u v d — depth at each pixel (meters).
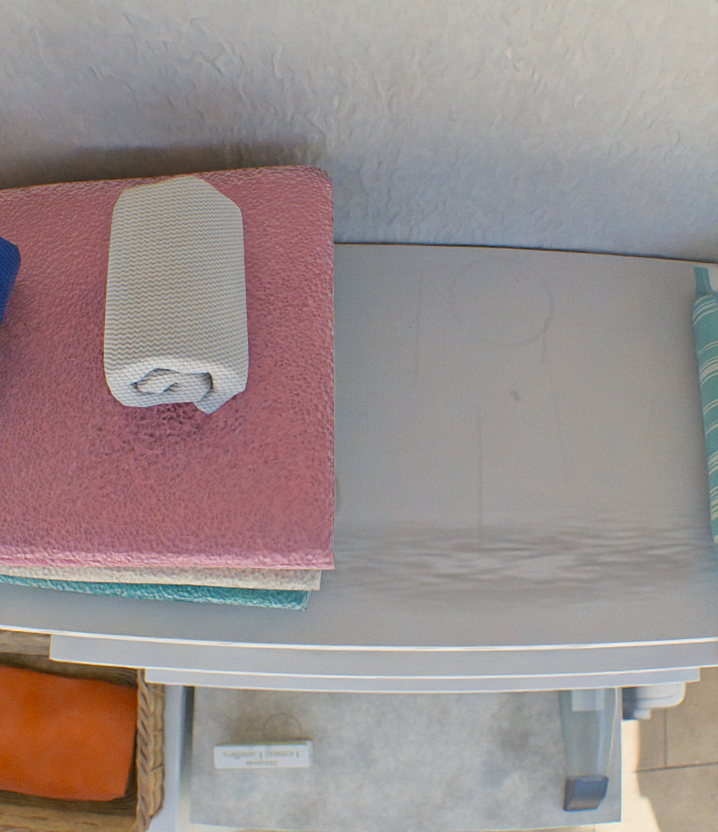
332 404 0.322
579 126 0.362
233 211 0.314
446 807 1.217
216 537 0.305
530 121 0.361
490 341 0.441
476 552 0.399
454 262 0.460
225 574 0.333
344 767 1.244
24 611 0.388
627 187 0.404
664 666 0.625
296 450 0.315
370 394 0.430
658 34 0.298
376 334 0.443
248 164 0.399
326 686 0.930
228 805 1.219
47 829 1.048
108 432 0.319
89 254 0.351
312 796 1.226
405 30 0.309
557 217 0.436
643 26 0.294
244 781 1.234
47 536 0.305
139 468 0.314
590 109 0.349
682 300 0.452
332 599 0.391
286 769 1.242
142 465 0.314
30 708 1.249
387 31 0.310
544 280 0.456
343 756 1.250
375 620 0.387
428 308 0.449
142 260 0.285
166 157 0.392
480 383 0.432
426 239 0.464
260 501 0.309
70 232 0.356
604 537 0.401
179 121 0.365
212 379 0.295
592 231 0.447
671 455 0.417
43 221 0.359
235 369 0.289
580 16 0.294
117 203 0.303
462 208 0.433
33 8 0.288
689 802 1.971
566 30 0.302
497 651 0.633
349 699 1.285
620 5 0.285
